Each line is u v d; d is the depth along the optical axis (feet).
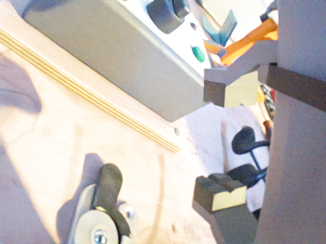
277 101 0.207
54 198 0.404
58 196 0.411
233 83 0.303
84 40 0.553
